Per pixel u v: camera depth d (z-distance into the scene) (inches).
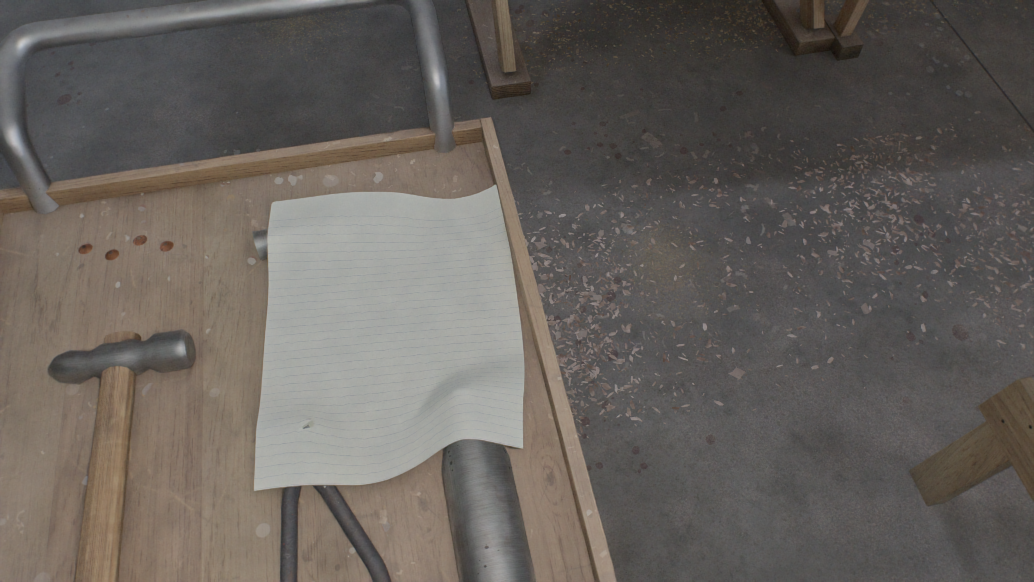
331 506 22.91
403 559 22.57
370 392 25.42
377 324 26.83
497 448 22.64
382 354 26.19
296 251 27.84
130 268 28.12
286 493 23.06
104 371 24.87
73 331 26.69
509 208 28.66
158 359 24.93
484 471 22.02
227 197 29.94
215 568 22.42
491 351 26.22
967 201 71.00
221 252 28.52
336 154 30.50
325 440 24.00
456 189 30.19
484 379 24.74
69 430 24.72
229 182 30.36
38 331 26.69
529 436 24.65
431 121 30.46
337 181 30.40
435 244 28.72
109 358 24.88
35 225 29.18
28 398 25.32
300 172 30.65
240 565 22.46
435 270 28.08
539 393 25.46
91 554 21.72
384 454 24.04
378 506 23.41
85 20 28.78
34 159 28.34
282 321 26.88
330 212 28.21
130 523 23.12
